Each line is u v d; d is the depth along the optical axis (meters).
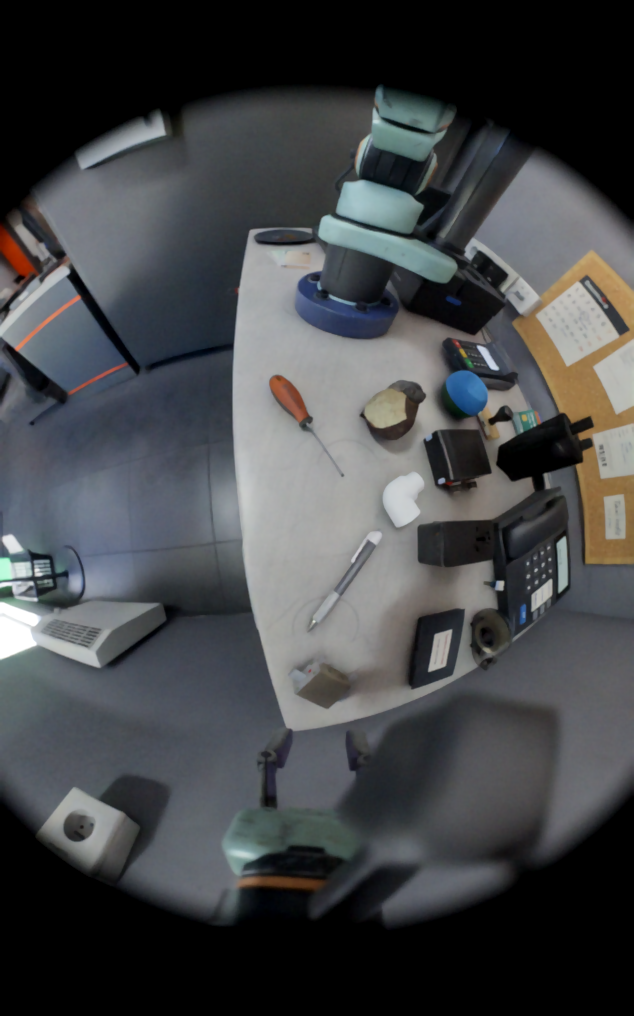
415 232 0.120
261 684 0.378
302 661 0.237
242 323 0.274
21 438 0.743
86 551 0.832
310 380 0.275
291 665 0.235
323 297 0.242
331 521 0.259
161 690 0.308
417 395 0.211
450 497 0.284
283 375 0.271
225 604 0.925
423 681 0.237
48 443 0.819
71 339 0.431
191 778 0.111
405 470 0.278
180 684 0.347
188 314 0.684
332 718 0.231
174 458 0.959
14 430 0.715
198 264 0.434
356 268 0.182
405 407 0.214
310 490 0.260
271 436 0.261
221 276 0.535
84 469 0.871
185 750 0.162
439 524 0.227
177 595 0.897
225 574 0.940
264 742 0.210
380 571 0.260
